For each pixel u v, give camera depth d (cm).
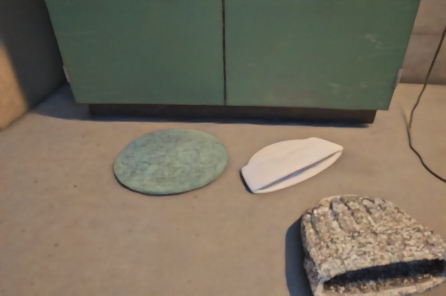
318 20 71.3
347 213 50.7
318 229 49.5
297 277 49.9
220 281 49.9
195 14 73.5
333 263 43.4
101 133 90.6
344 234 46.2
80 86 88.5
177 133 84.8
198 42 77.6
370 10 68.5
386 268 49.1
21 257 54.2
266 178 66.5
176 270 51.8
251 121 94.0
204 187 69.5
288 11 70.9
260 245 55.7
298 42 74.9
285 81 81.4
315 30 72.7
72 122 97.0
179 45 78.5
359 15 69.5
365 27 70.9
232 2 71.0
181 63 81.4
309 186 68.7
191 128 91.4
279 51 76.8
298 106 85.3
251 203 64.9
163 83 85.4
